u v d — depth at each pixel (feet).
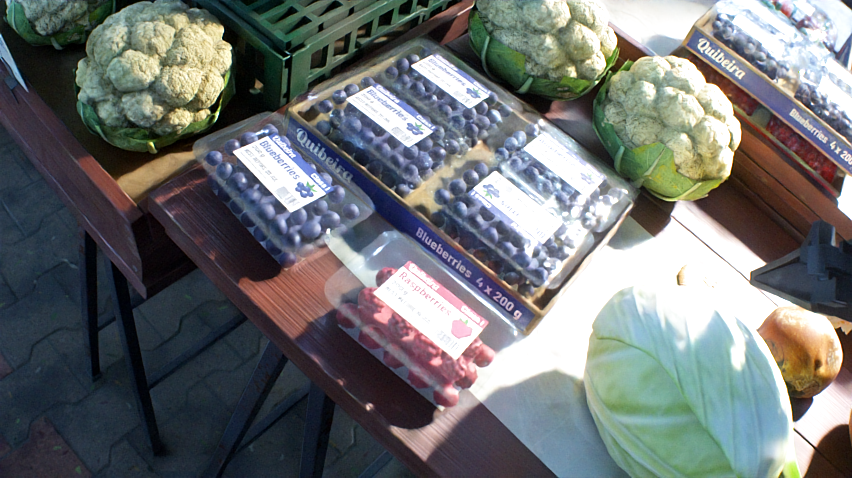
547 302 1.952
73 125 2.293
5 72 2.167
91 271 3.109
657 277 2.173
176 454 4.032
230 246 1.786
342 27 2.296
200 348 3.783
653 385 1.430
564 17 2.314
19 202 4.839
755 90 2.535
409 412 1.621
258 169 1.746
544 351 1.851
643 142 2.191
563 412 1.737
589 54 2.359
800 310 2.021
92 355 3.852
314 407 2.192
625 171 2.349
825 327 1.948
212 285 4.914
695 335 1.447
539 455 1.635
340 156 1.975
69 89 2.382
